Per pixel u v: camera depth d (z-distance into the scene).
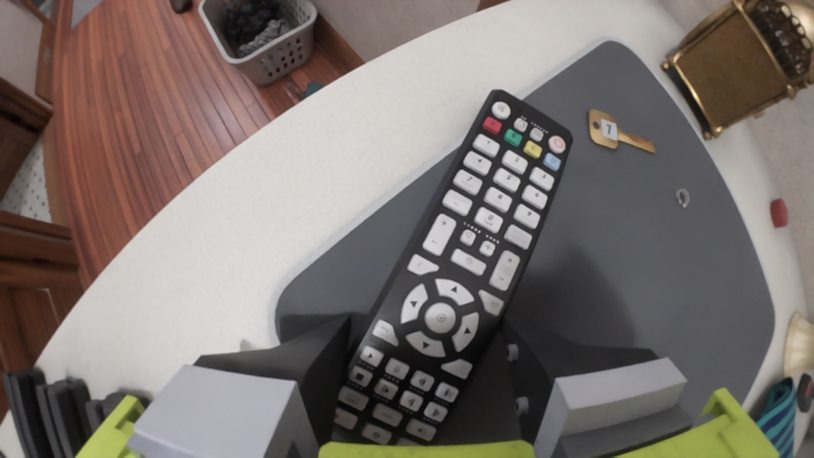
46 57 1.000
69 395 0.105
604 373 0.069
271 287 0.143
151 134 1.108
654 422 0.059
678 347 0.153
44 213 0.985
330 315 0.140
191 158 1.112
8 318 0.464
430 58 0.167
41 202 0.988
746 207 0.181
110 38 1.156
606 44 0.181
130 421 0.063
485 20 0.176
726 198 0.175
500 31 0.175
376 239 0.147
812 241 0.165
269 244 0.145
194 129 1.129
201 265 0.141
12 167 0.908
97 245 1.014
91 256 1.003
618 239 0.158
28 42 0.788
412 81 0.164
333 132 0.156
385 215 0.149
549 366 0.078
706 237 0.167
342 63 1.185
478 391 0.141
